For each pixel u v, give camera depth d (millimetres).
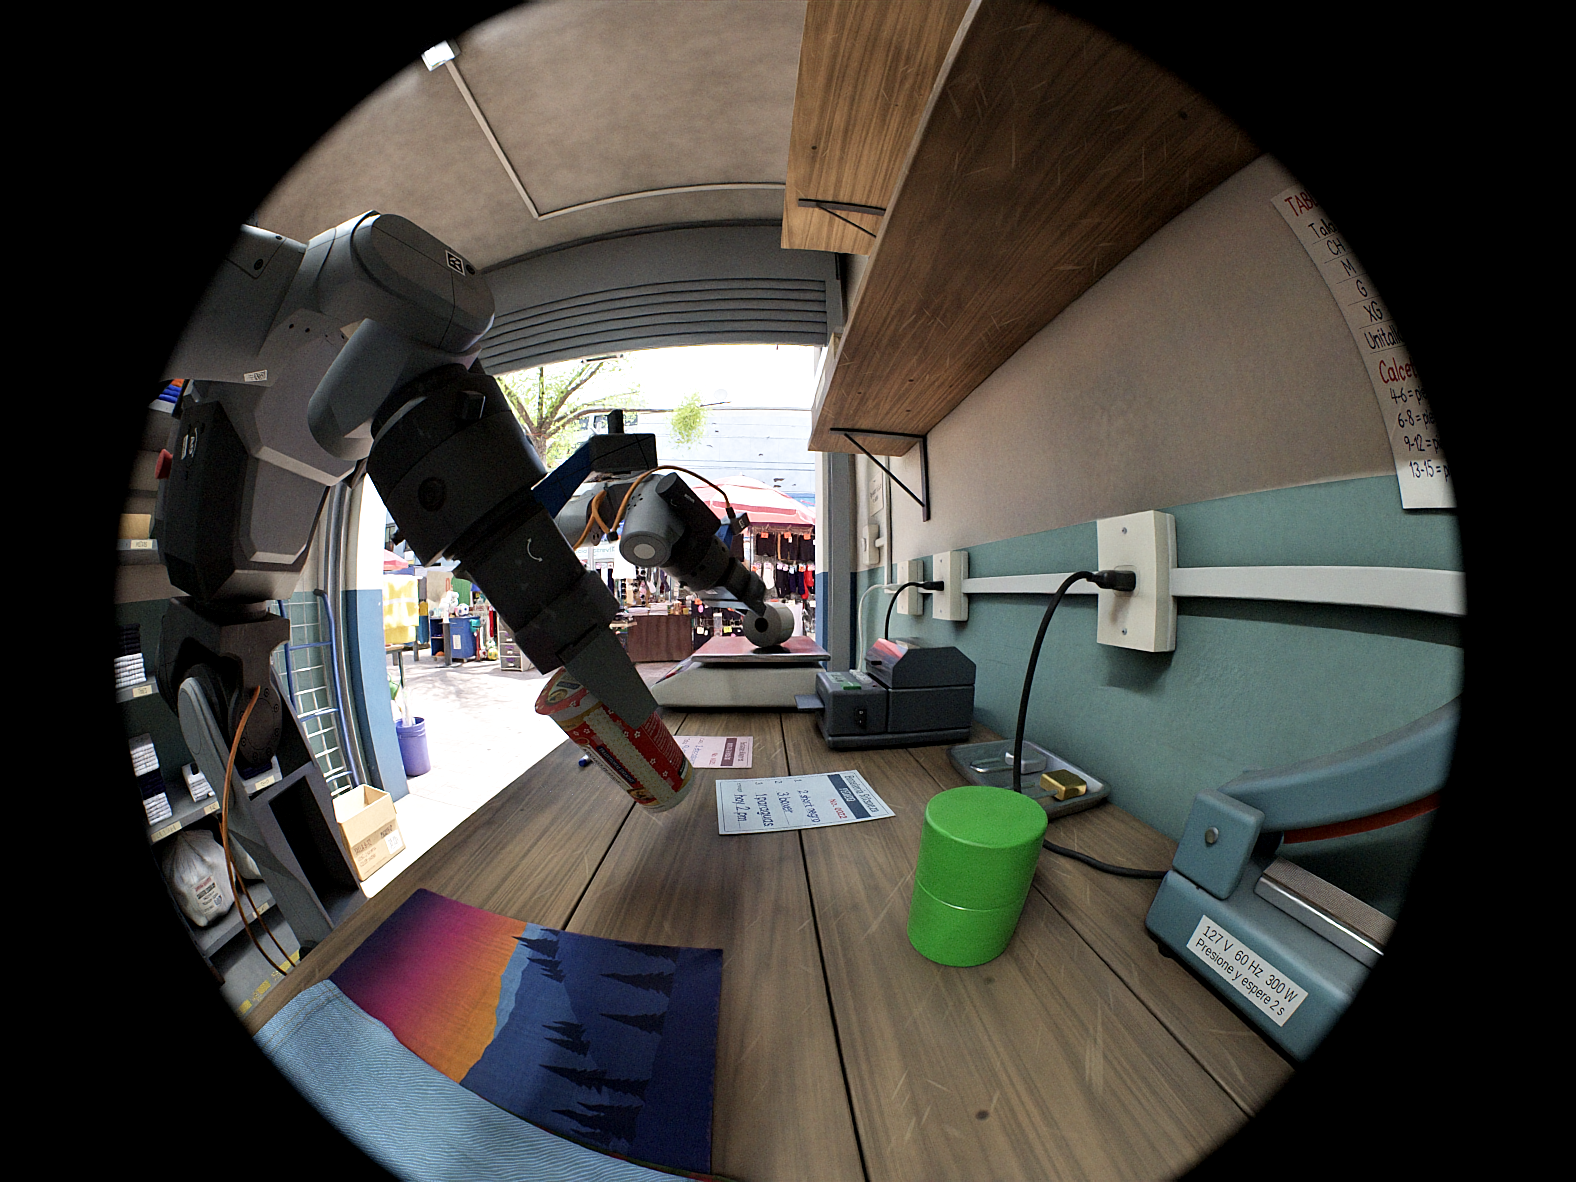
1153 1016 78
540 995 123
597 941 173
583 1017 118
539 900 197
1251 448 146
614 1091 80
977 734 535
